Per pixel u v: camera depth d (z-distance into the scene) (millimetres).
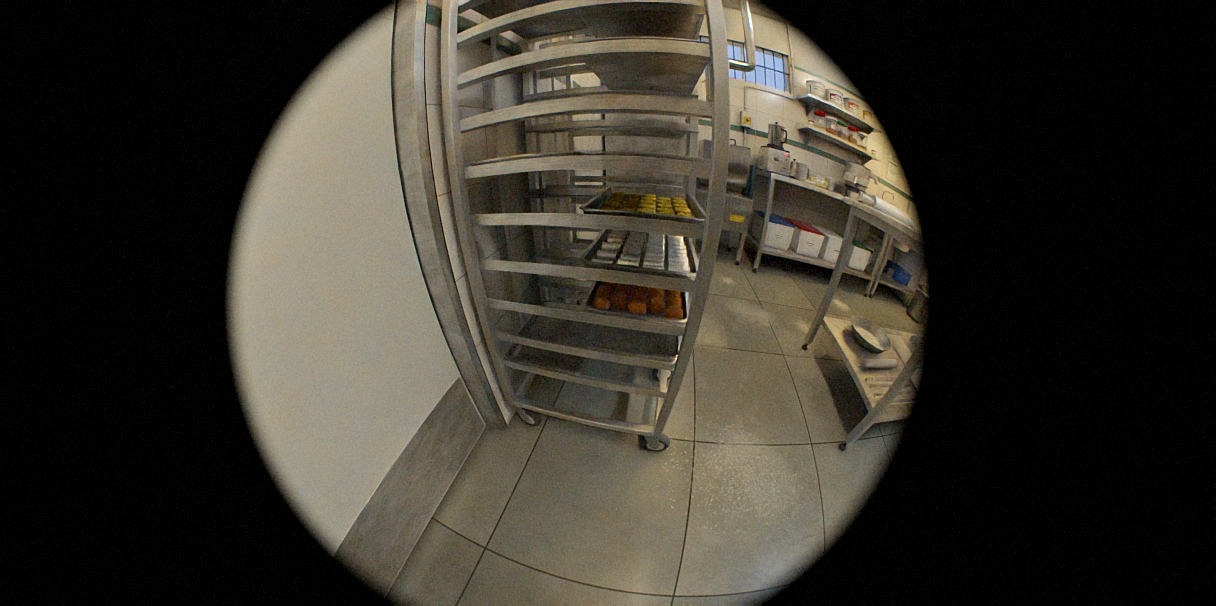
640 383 1045
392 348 469
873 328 780
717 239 372
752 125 1623
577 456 782
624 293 590
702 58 246
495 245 699
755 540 425
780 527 428
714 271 1905
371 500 352
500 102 556
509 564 457
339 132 246
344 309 345
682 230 408
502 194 637
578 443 826
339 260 323
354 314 368
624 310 595
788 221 1833
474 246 545
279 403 200
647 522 564
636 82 444
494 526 558
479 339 683
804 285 1697
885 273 1488
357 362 377
